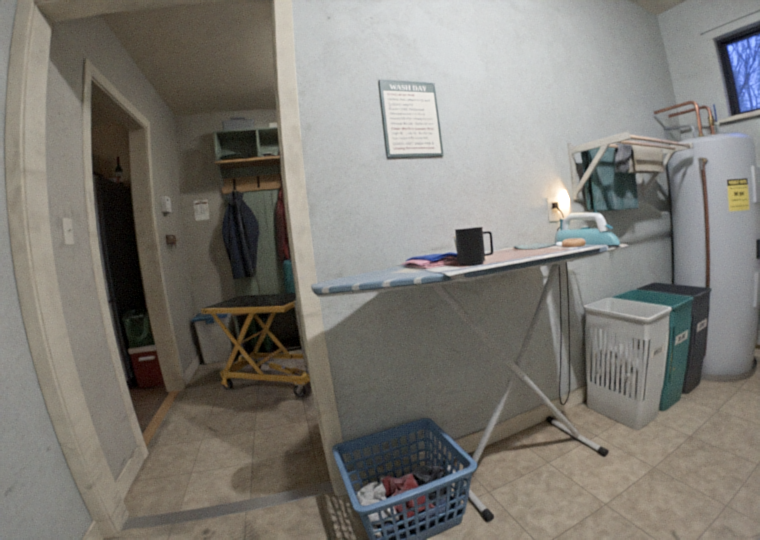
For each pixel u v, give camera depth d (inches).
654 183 70.79
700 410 50.46
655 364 50.04
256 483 50.22
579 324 62.73
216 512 42.71
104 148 106.12
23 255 31.25
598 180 57.87
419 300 50.44
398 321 49.45
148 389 89.97
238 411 76.46
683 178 61.73
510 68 54.70
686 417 49.89
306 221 43.85
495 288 55.06
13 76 28.94
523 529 36.34
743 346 55.26
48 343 33.04
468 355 53.89
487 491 44.60
